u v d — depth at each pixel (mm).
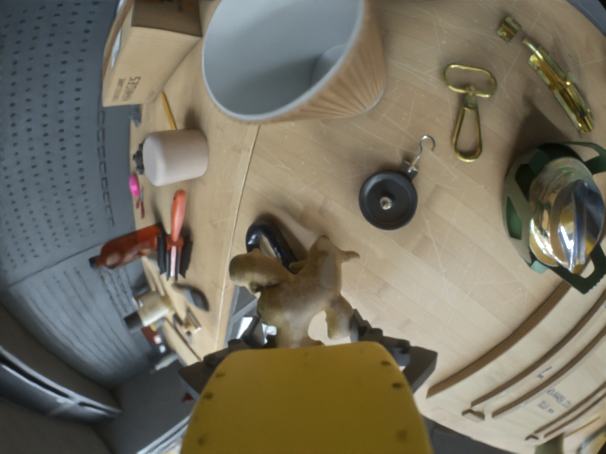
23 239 277
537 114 75
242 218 288
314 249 177
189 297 489
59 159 322
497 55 77
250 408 62
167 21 172
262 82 132
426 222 160
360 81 83
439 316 173
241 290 504
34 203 290
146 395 1027
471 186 129
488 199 123
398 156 157
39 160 264
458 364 169
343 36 129
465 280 150
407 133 147
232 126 247
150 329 924
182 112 300
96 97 331
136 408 903
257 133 232
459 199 138
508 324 128
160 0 152
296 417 56
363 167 177
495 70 84
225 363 100
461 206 139
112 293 703
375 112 155
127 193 587
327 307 164
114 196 547
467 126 117
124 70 210
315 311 160
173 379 1236
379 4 110
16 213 237
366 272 208
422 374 86
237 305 542
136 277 800
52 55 150
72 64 215
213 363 119
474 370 146
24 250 286
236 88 115
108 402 718
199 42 232
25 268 296
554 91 54
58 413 296
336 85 70
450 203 144
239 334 714
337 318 158
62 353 486
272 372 88
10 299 234
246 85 121
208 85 101
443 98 120
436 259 163
